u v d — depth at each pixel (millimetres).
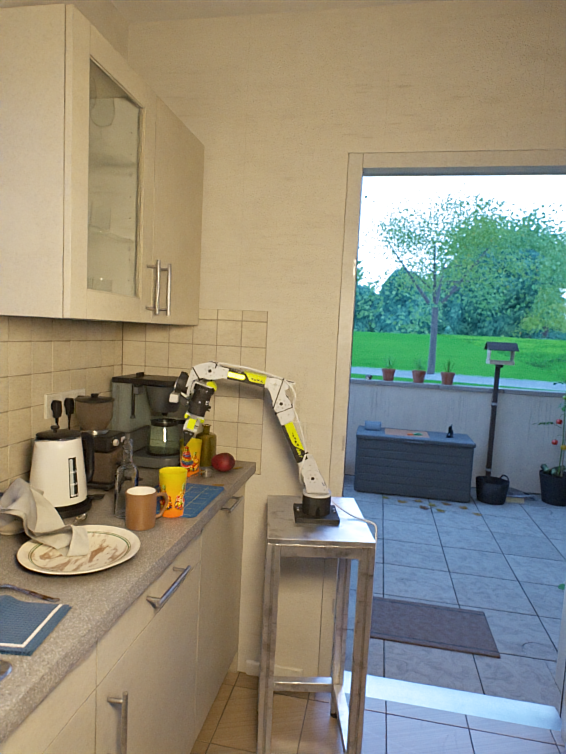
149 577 1139
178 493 1434
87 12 1777
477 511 4414
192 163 1900
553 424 4946
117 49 1981
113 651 1082
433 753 1808
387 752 1803
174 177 1752
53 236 1209
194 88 2021
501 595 2966
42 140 1194
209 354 2100
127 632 1141
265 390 2068
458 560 3409
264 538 2121
